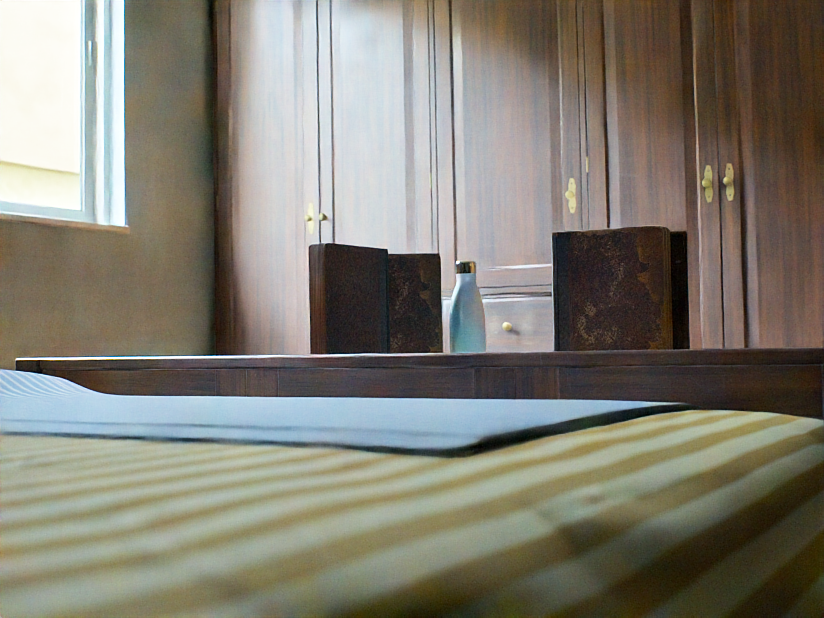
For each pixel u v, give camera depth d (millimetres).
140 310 3619
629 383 1373
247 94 3825
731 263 2982
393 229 3519
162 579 347
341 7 3637
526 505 536
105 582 335
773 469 808
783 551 643
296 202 3712
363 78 3588
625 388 1376
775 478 784
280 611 345
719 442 843
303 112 3703
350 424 836
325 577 378
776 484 768
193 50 3886
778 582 591
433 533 452
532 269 3275
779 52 2929
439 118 3442
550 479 598
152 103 3697
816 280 2871
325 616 352
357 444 699
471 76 3391
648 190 3104
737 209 2977
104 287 3483
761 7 2955
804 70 2896
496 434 760
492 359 1461
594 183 3183
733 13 2991
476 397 1479
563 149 3233
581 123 3206
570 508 550
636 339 1728
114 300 3519
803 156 2893
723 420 994
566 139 3229
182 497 492
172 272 3758
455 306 2148
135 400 1307
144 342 3630
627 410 1000
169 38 3779
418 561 416
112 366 1804
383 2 3556
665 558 535
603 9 3186
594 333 1765
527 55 3298
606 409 1004
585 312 1774
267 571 371
